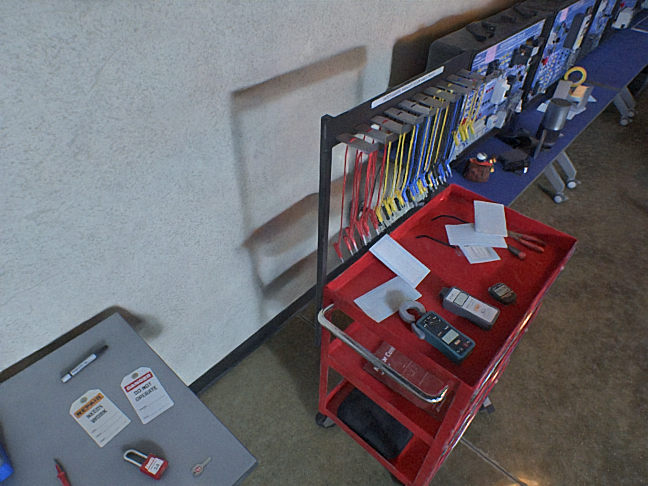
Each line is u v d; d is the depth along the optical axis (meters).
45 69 0.857
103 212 1.103
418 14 1.740
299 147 1.573
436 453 1.218
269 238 1.703
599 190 3.054
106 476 0.909
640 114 3.979
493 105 1.882
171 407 1.024
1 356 1.080
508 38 1.651
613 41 3.147
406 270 1.281
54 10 0.822
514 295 1.222
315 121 1.571
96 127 0.987
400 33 1.709
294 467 1.640
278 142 1.475
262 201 1.561
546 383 1.927
